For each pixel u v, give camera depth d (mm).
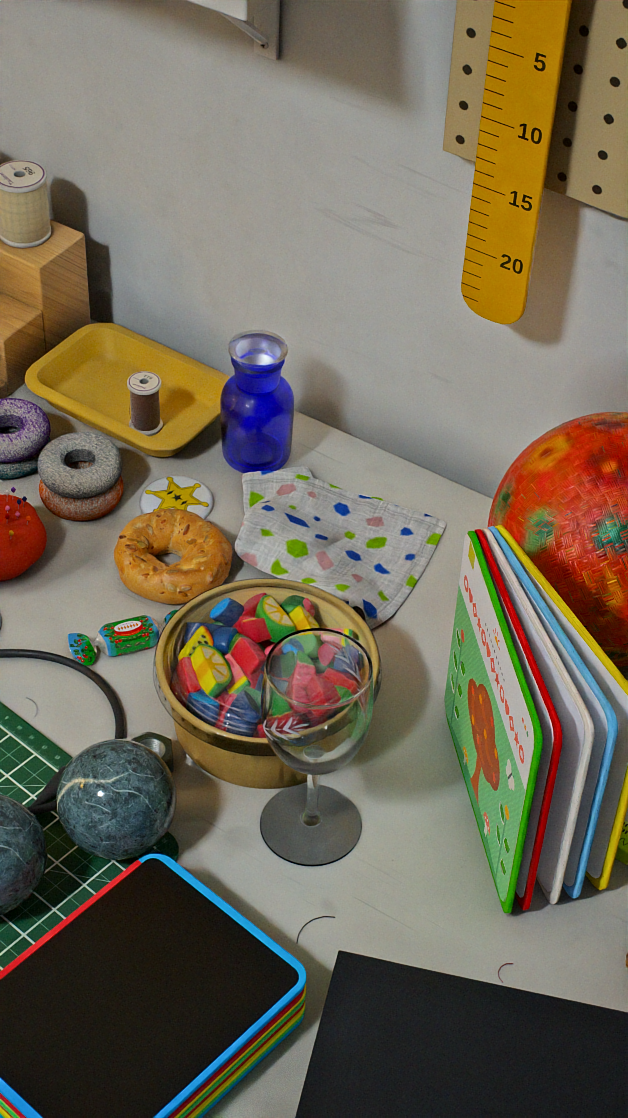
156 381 1432
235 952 1069
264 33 1289
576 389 1333
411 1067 1027
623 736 1062
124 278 1544
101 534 1378
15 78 1475
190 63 1358
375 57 1258
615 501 1180
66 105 1460
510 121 1162
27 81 1469
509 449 1407
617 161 1168
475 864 1170
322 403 1497
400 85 1260
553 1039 1043
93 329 1514
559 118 1174
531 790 1047
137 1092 1002
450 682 1230
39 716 1247
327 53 1280
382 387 1446
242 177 1397
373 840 1181
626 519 1177
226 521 1393
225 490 1418
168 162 1433
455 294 1345
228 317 1500
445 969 1113
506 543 1125
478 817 1184
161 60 1372
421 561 1366
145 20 1358
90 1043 1022
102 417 1433
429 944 1125
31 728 1235
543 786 1059
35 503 1401
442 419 1429
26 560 1328
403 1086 1018
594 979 1111
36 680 1270
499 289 1247
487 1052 1035
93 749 1134
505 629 1072
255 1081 1054
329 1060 1028
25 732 1232
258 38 1284
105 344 1521
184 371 1489
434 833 1187
